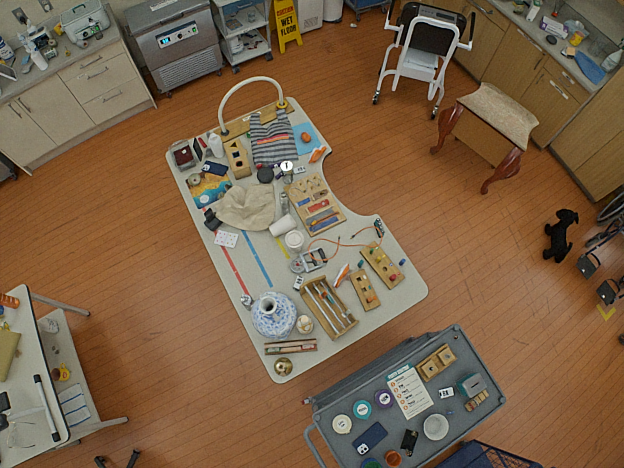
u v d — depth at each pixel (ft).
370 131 9.767
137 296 7.888
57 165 9.315
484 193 8.910
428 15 6.707
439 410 4.518
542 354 7.426
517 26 7.960
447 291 8.030
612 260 8.342
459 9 9.369
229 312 7.798
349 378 6.818
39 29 7.013
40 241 8.375
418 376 4.702
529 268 8.254
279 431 6.844
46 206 8.785
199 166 6.395
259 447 6.706
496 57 9.168
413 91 10.416
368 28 11.598
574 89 7.424
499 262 8.313
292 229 5.775
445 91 10.464
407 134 9.753
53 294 7.832
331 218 5.949
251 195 5.876
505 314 7.812
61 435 4.543
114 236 8.463
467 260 8.328
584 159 8.463
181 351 7.437
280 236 5.877
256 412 6.985
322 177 6.322
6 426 4.061
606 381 7.101
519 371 7.291
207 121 9.866
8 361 4.858
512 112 7.316
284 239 5.858
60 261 8.172
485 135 7.646
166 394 7.065
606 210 8.836
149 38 8.055
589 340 7.516
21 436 4.473
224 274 5.614
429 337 5.986
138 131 9.747
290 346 5.174
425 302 7.930
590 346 7.457
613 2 6.750
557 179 9.305
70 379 6.188
